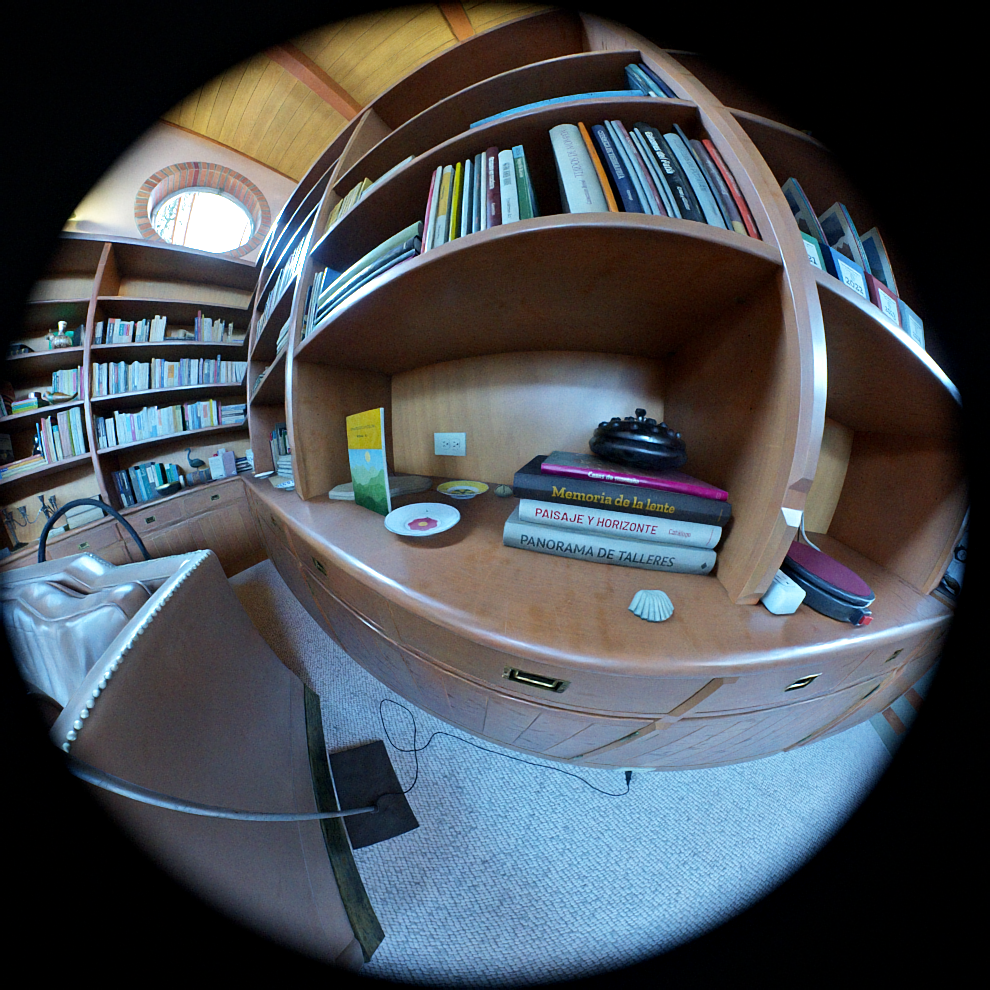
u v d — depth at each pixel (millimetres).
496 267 166
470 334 379
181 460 611
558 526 259
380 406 653
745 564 108
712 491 157
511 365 496
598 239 92
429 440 672
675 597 151
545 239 110
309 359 363
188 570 143
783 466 68
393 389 677
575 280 169
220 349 603
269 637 598
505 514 393
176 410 426
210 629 146
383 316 267
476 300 246
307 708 332
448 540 298
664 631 118
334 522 335
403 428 704
